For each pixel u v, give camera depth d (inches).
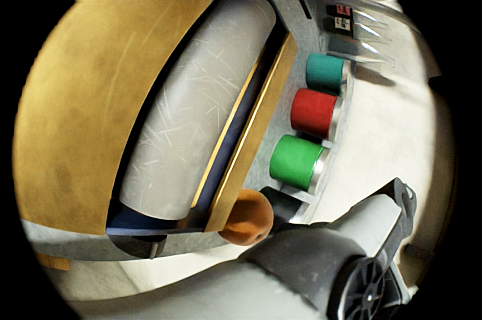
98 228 2.28
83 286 14.46
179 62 3.10
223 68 3.37
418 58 9.94
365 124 13.85
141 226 3.29
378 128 13.09
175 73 3.10
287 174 11.73
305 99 11.79
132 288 22.73
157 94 3.10
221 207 5.10
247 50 3.61
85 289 14.20
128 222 3.14
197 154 3.57
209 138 3.70
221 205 5.06
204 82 3.24
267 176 12.73
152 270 22.18
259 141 5.54
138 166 3.07
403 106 11.69
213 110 3.52
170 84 3.09
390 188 2.13
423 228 8.22
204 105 3.35
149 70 2.30
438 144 8.58
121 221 3.01
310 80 12.87
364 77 14.39
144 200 3.13
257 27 3.56
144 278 22.80
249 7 3.26
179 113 3.17
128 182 3.05
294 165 11.32
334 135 11.12
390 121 12.46
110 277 21.72
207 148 3.77
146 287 22.27
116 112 2.14
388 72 12.82
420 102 10.33
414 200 2.49
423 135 10.02
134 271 24.33
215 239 10.08
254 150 5.48
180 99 3.14
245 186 10.69
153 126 3.08
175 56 3.13
